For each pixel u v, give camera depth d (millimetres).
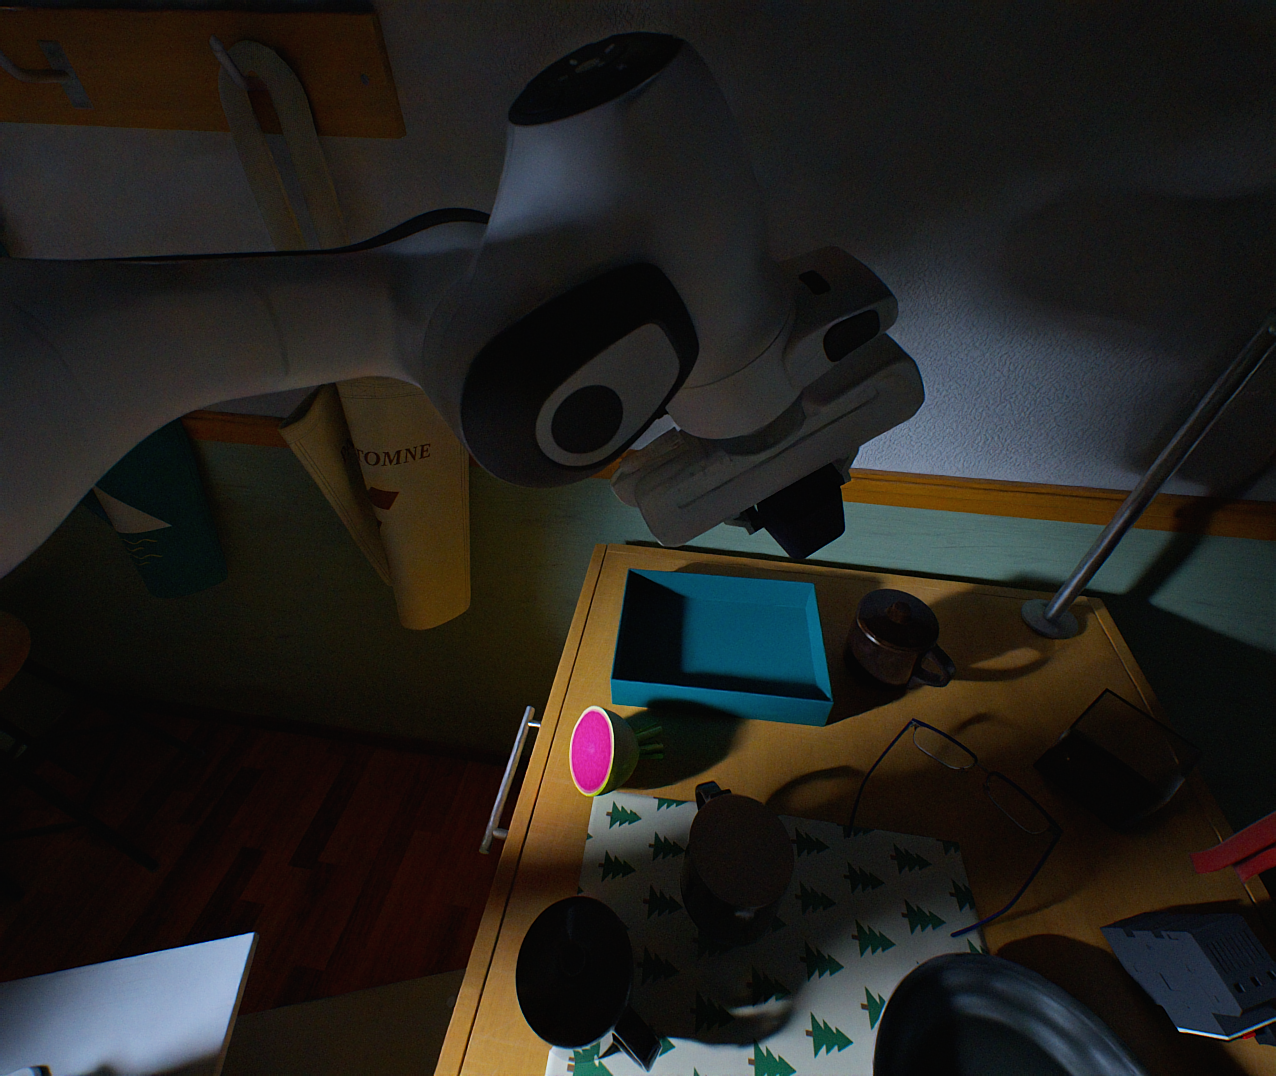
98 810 1497
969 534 798
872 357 345
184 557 980
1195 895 537
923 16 476
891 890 539
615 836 575
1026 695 681
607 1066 458
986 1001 475
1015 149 520
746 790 605
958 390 669
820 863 555
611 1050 464
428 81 563
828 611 774
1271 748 976
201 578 1011
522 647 1177
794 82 515
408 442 775
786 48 502
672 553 858
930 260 587
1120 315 592
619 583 817
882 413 382
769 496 436
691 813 589
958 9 470
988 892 538
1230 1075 453
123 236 728
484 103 566
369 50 539
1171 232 542
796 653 723
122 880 1380
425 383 270
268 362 280
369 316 299
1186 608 818
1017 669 706
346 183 638
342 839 1426
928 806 592
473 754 1525
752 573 826
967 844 567
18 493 187
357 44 538
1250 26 453
